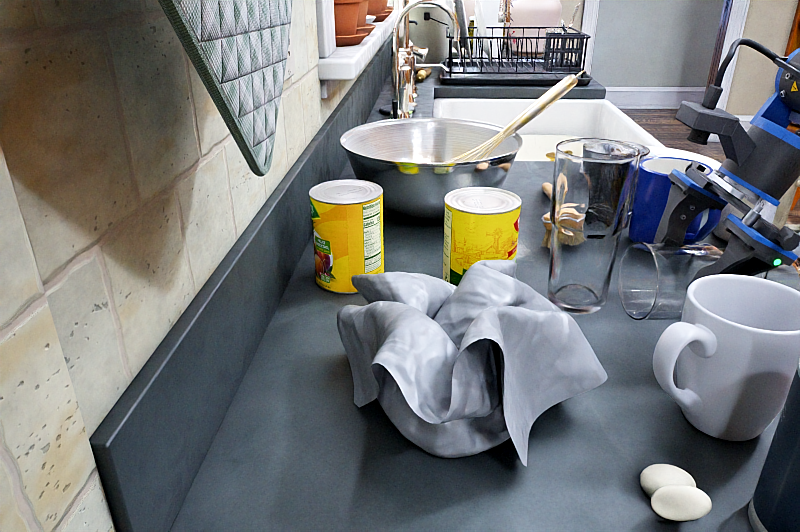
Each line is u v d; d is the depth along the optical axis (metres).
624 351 0.552
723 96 4.595
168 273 0.393
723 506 0.393
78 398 0.296
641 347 0.557
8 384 0.241
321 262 0.647
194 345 0.410
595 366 0.449
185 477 0.400
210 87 0.300
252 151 0.361
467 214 0.586
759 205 0.515
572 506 0.394
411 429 0.435
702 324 0.417
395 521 0.384
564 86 0.829
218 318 0.455
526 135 1.758
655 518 0.385
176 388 0.383
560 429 0.459
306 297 0.645
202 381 0.426
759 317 0.462
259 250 0.557
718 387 0.422
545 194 0.930
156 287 0.376
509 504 0.396
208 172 0.458
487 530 0.378
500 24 2.073
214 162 0.470
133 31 0.341
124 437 0.319
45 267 0.269
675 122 5.331
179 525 0.382
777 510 0.355
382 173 0.753
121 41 0.329
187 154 0.419
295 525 0.382
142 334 0.360
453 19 1.080
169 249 0.394
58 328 0.279
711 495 0.402
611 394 0.497
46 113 0.267
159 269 0.380
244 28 0.332
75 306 0.292
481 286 0.481
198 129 0.437
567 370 0.445
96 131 0.306
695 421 0.454
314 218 0.632
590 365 0.447
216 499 0.401
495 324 0.392
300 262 0.721
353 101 1.152
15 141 0.248
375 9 1.426
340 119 1.003
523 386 0.442
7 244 0.239
